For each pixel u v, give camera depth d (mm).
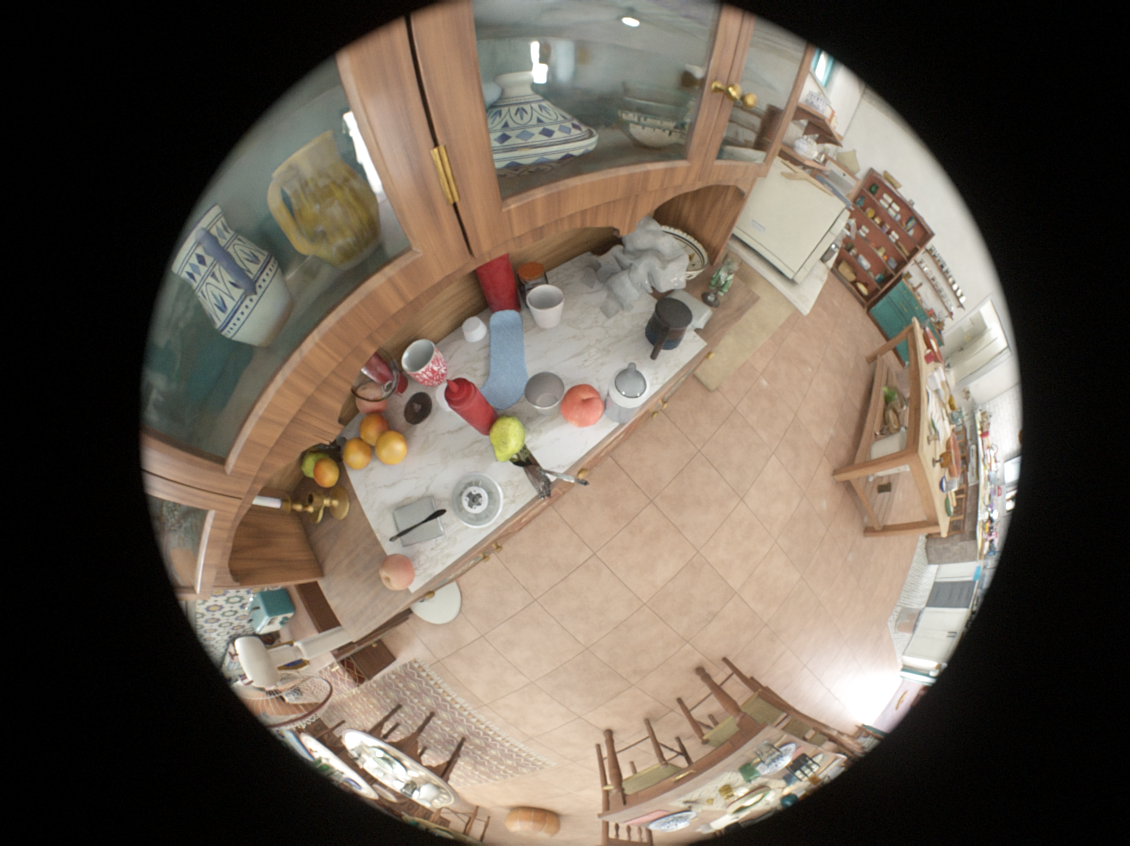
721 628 1089
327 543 429
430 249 164
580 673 1014
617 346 607
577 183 198
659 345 536
